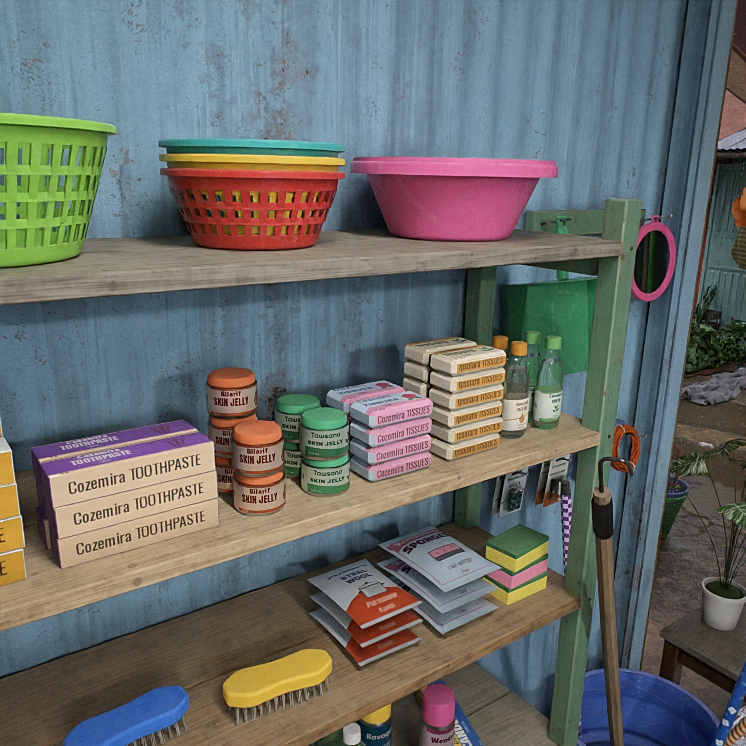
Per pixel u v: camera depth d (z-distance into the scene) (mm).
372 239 990
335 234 1056
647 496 1805
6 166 591
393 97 1149
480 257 884
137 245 848
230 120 1007
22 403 933
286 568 1257
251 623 1120
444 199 938
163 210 973
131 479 731
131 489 733
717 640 1999
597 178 1493
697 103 1540
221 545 764
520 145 1335
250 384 858
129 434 794
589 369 1123
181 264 689
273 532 799
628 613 1892
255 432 813
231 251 808
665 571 3414
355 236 1030
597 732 1864
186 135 974
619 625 1918
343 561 1304
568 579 1224
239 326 1091
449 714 1131
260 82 1010
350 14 1067
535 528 1644
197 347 1058
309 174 780
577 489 1179
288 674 941
